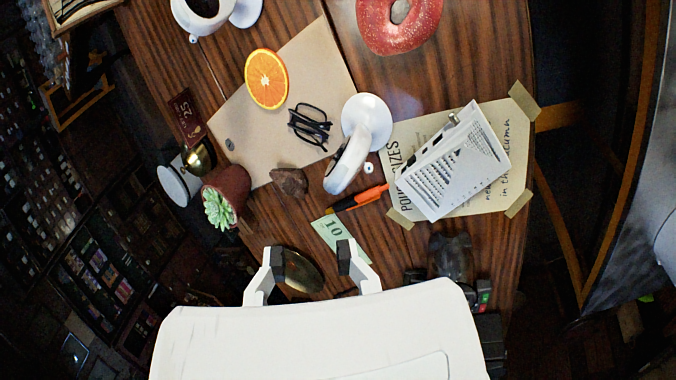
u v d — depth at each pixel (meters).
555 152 0.987
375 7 0.198
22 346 0.800
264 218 0.496
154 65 0.352
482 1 0.178
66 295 1.426
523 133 0.230
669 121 0.105
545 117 0.754
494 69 0.209
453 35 0.207
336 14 0.233
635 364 0.516
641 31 0.391
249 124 0.360
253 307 0.121
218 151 0.424
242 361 0.099
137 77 1.700
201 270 2.348
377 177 0.340
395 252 0.420
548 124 0.762
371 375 0.101
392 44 0.216
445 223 0.346
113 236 2.182
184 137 0.355
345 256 0.160
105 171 1.977
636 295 0.248
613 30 0.528
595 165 0.895
